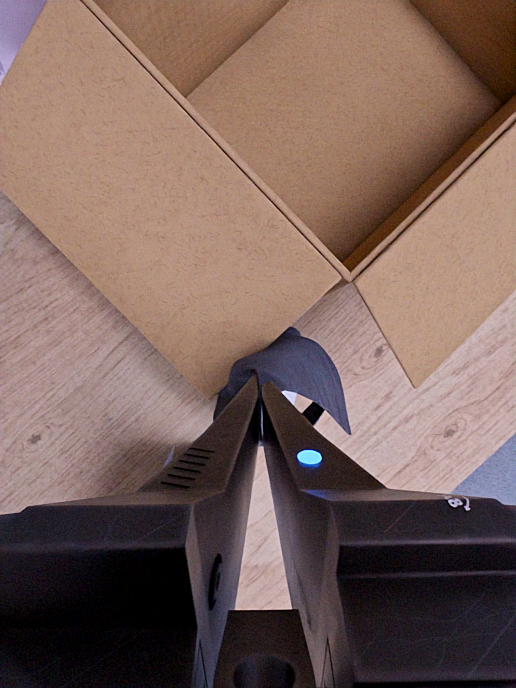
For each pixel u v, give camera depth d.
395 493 0.060
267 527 0.335
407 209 0.230
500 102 0.344
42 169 0.203
